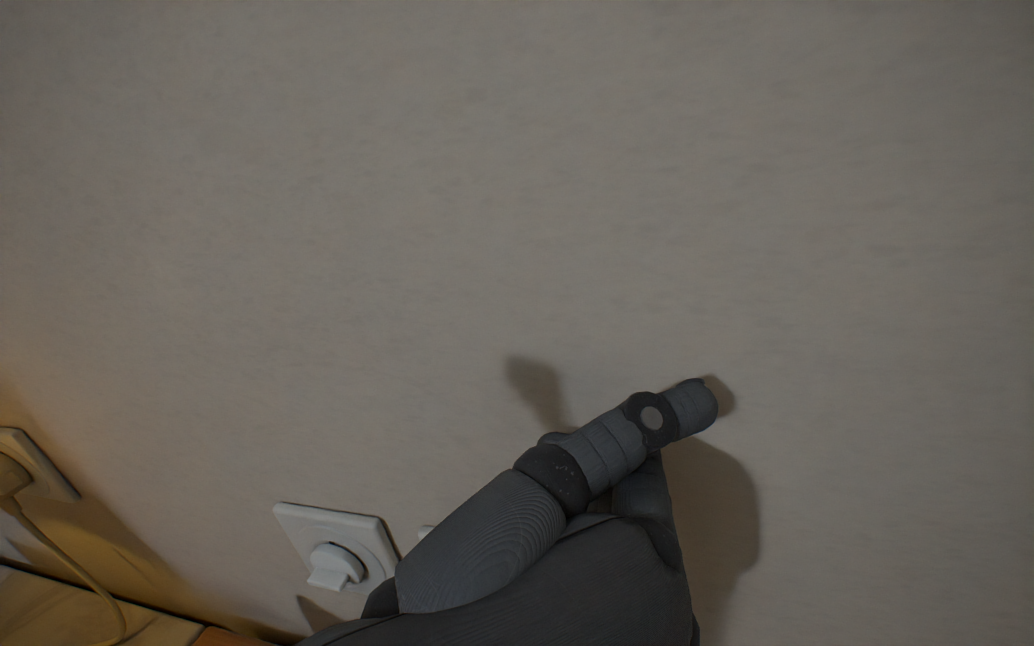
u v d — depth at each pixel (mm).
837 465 163
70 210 214
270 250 190
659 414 128
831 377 148
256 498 302
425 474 236
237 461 285
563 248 152
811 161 120
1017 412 136
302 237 182
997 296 123
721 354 155
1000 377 133
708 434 173
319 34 140
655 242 142
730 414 165
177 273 214
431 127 145
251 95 157
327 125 155
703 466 181
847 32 106
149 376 266
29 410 336
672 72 119
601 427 123
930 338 133
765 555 195
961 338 131
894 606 188
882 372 142
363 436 235
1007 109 104
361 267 181
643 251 145
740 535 194
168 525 369
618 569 94
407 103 143
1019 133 106
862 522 172
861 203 121
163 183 189
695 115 122
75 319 258
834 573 189
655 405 130
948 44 102
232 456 284
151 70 164
